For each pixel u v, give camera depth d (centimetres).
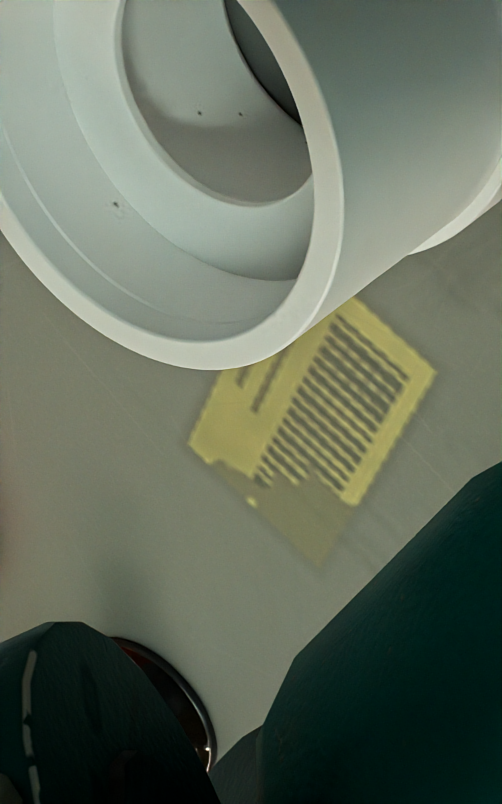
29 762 6.3
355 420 29.9
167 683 36.1
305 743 7.8
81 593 36.9
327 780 7.7
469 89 23.1
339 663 7.8
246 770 8.9
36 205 25.6
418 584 7.5
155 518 34.3
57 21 25.5
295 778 7.8
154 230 26.3
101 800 6.6
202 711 36.1
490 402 27.9
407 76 22.1
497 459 28.4
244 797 8.7
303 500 31.5
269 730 8.2
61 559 36.8
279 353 30.2
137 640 36.5
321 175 21.6
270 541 32.6
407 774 7.3
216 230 25.6
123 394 33.1
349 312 28.8
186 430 32.6
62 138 26.0
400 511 30.2
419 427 29.1
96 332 32.8
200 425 32.3
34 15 25.2
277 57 21.1
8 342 34.5
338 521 31.2
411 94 22.2
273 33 21.0
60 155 26.0
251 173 26.5
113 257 25.7
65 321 33.2
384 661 7.5
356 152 21.5
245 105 27.3
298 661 8.4
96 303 25.1
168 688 36.1
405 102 22.1
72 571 36.7
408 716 7.3
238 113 27.1
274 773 8.0
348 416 29.9
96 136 26.2
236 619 34.2
